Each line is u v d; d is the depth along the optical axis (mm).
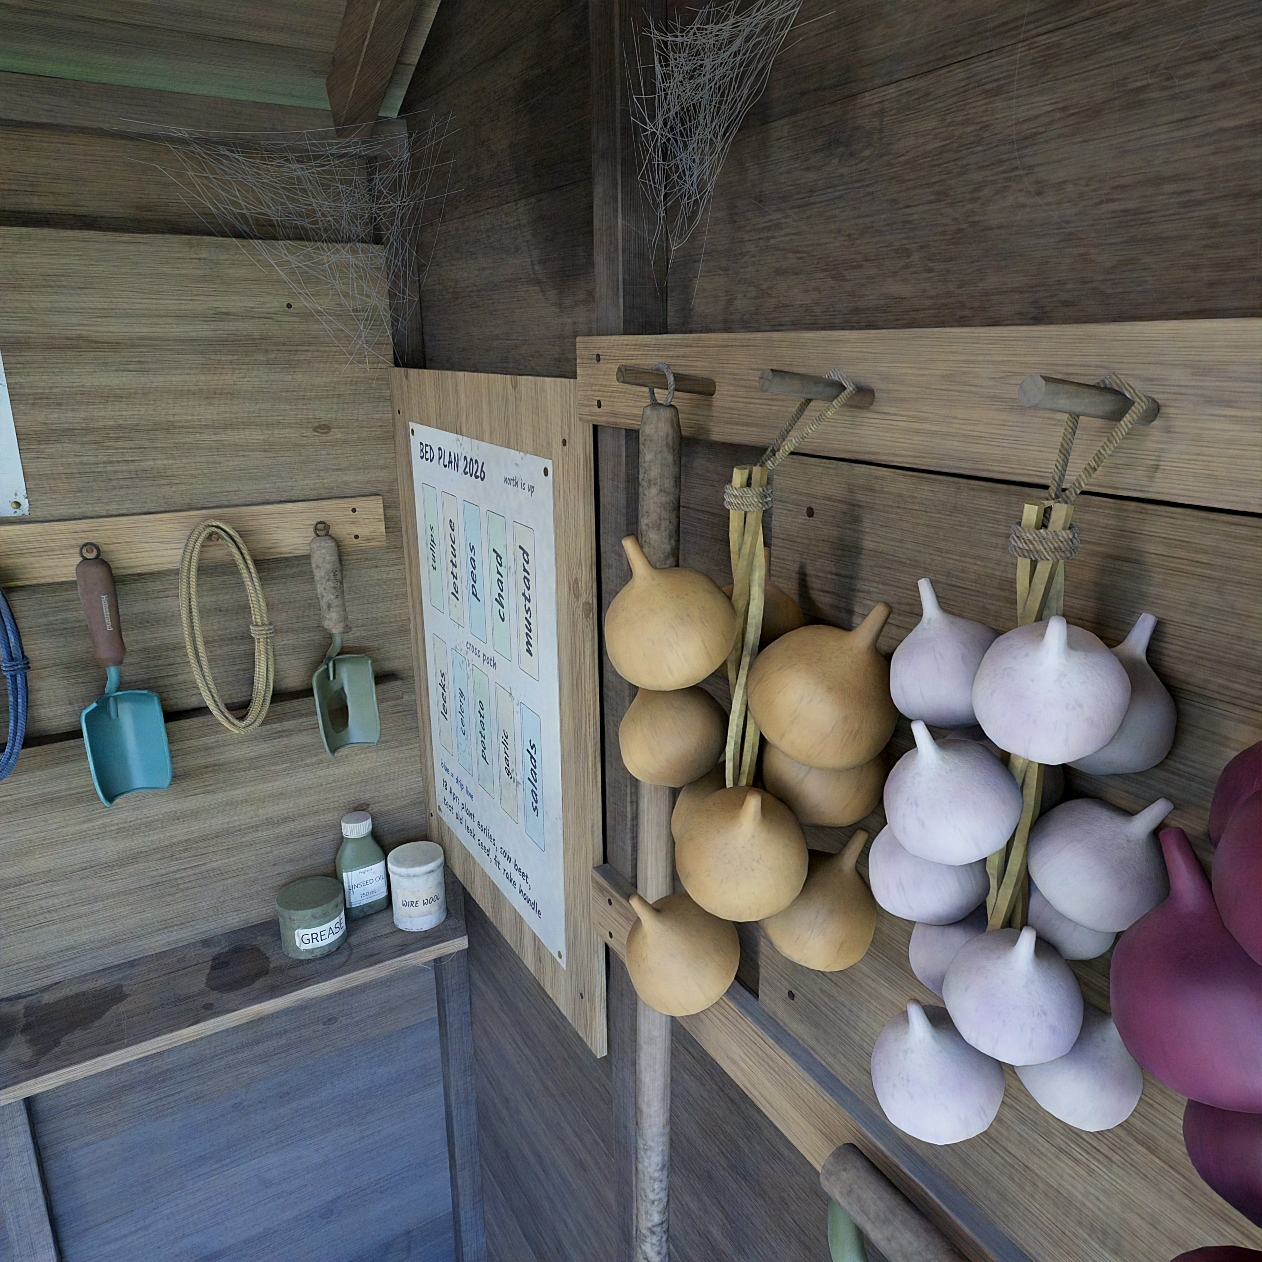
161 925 1330
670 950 530
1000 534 481
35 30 1045
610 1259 1254
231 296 1186
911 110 560
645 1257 827
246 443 1234
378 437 1314
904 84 562
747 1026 747
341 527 1299
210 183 1197
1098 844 387
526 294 1029
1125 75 454
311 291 1229
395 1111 1665
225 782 1325
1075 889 389
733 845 487
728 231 719
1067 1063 415
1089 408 376
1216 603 396
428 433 1193
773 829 492
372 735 1344
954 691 405
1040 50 488
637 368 622
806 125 634
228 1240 1566
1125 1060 417
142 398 1165
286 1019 1521
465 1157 1708
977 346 466
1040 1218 532
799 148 642
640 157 759
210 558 1227
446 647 1265
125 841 1280
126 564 1182
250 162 1213
